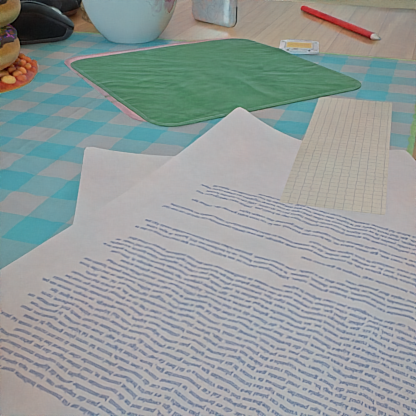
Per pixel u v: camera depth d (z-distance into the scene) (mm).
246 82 546
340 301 275
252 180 380
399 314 267
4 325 262
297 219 338
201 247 314
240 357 244
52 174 390
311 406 222
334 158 406
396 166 397
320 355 245
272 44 672
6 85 531
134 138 441
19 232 329
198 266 299
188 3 868
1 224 336
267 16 795
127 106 492
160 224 334
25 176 388
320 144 427
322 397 226
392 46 665
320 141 434
